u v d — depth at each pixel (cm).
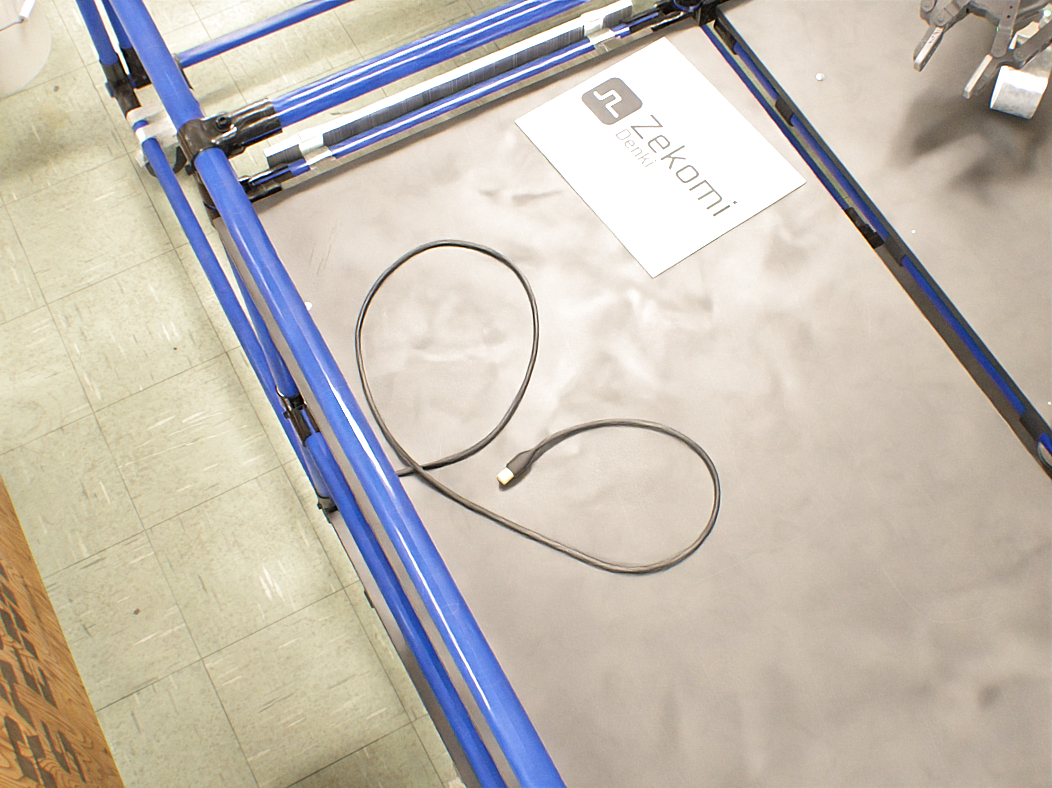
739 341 118.2
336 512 190.7
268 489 209.0
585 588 107.9
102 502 207.8
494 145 127.7
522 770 93.8
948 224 123.9
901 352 117.8
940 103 130.3
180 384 217.2
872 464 112.9
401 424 114.4
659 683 104.4
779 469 112.7
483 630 106.2
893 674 104.8
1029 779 101.2
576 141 127.7
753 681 104.5
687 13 137.1
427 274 121.1
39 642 167.7
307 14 235.8
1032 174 126.6
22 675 150.4
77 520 206.4
